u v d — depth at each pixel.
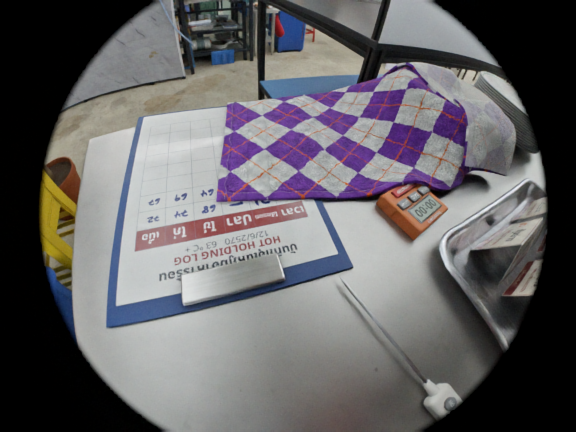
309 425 0.142
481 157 0.286
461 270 0.229
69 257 0.703
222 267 0.196
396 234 0.250
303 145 0.306
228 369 0.159
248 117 0.341
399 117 0.325
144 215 0.225
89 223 0.217
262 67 1.715
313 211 0.251
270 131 0.325
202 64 2.467
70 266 0.729
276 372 0.162
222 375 0.156
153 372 0.150
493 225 0.273
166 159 0.277
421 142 0.307
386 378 0.165
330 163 0.301
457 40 0.707
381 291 0.209
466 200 0.297
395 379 0.164
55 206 0.701
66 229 1.084
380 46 0.645
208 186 0.257
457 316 0.199
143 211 0.228
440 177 0.288
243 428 0.137
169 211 0.232
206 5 3.205
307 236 0.231
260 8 1.354
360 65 2.928
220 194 0.247
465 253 0.242
